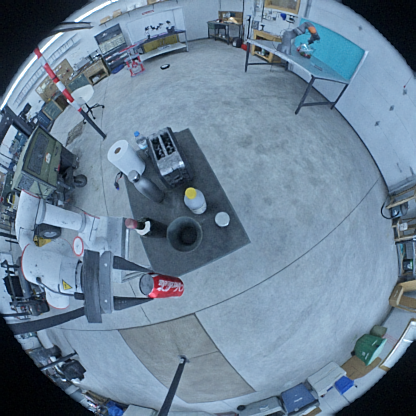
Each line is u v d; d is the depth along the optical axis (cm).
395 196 130.8
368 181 156.4
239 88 204.8
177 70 234.6
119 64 287.6
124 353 104.5
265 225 146.8
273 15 112.9
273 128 178.5
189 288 133.1
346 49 65.5
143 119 191.8
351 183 156.0
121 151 57.7
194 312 125.8
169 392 47.2
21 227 19.1
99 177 168.8
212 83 210.8
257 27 180.5
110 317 120.6
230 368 101.9
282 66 241.8
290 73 231.1
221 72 223.5
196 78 218.4
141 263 140.0
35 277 9.3
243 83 209.9
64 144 201.0
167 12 138.2
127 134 185.5
